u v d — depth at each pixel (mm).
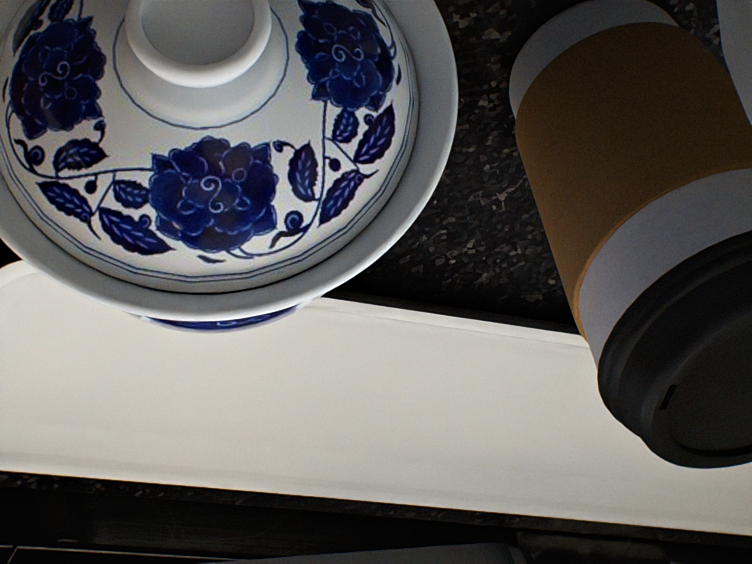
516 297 551
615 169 433
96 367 511
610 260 425
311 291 380
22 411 515
